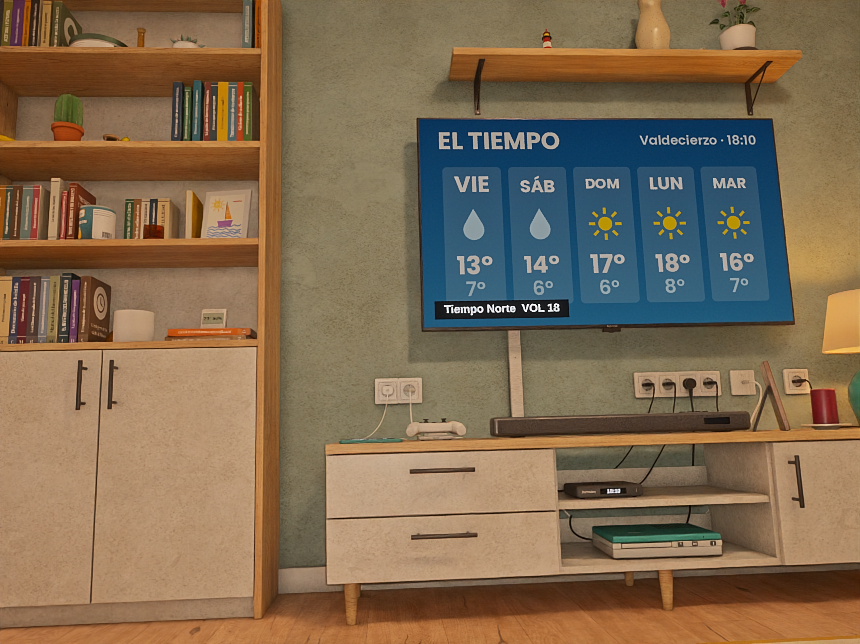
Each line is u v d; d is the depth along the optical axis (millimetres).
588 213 2294
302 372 2252
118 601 1828
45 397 1898
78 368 1873
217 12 2407
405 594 2075
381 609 1908
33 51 2054
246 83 2170
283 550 2161
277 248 2227
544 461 1810
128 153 2071
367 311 2296
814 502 1837
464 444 1798
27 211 2074
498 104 2441
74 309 2024
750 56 2332
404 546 1754
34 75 2185
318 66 2422
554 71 2394
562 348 2317
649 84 2490
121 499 1869
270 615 1877
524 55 2286
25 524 1844
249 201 2153
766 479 1869
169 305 2239
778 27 2558
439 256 2239
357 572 1737
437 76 2444
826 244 2435
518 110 2443
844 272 2422
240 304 2254
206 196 2179
